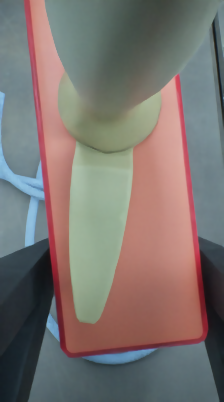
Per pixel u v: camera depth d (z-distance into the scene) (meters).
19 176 0.369
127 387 0.322
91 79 0.065
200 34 0.055
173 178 0.121
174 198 0.121
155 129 0.121
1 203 0.374
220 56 0.393
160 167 0.121
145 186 0.120
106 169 0.112
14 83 0.406
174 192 0.121
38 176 0.370
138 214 0.120
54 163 0.120
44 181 0.120
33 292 0.120
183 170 0.121
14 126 0.393
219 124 0.374
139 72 0.058
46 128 0.120
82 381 0.327
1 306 0.098
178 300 0.120
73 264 0.112
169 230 0.120
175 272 0.120
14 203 0.372
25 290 0.114
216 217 0.351
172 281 0.120
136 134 0.117
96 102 0.083
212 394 0.315
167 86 0.121
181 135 0.121
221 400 0.118
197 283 0.120
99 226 0.112
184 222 0.120
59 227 0.119
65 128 0.120
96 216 0.112
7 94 0.403
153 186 0.120
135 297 0.119
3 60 0.414
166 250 0.120
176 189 0.121
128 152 0.119
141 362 0.326
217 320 0.124
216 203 0.354
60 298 0.119
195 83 0.386
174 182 0.121
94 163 0.113
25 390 0.118
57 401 0.325
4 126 0.394
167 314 0.120
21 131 0.391
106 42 0.051
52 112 0.120
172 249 0.120
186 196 0.121
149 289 0.120
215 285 0.117
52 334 0.339
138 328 0.119
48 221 0.120
